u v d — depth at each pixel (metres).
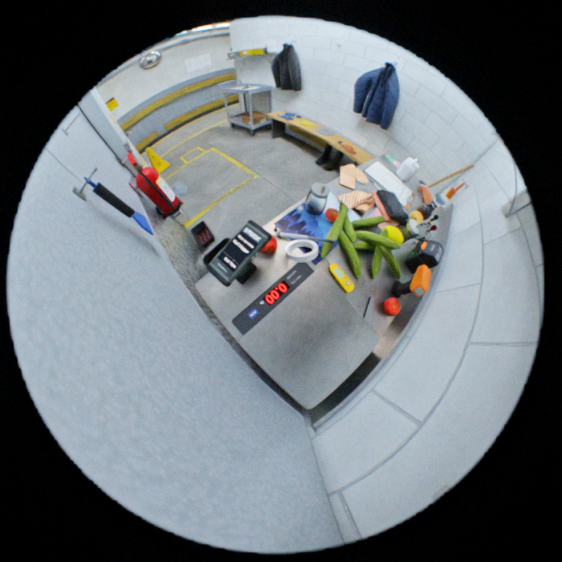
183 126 2.046
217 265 0.349
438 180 0.735
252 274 0.493
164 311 0.278
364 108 0.709
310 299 0.409
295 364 0.379
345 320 0.400
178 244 0.799
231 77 1.346
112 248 0.205
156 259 0.402
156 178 0.572
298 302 0.407
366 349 0.385
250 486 0.082
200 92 1.428
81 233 0.118
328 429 0.297
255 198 1.565
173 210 0.835
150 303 0.247
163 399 0.127
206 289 0.483
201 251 1.452
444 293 0.318
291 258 0.447
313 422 0.337
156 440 0.072
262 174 1.638
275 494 0.080
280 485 0.102
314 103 1.065
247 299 0.479
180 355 0.227
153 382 0.134
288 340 0.390
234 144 1.780
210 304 0.475
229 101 2.072
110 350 0.104
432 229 0.493
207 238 1.473
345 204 0.518
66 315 0.060
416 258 0.437
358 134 1.120
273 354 0.383
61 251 0.068
